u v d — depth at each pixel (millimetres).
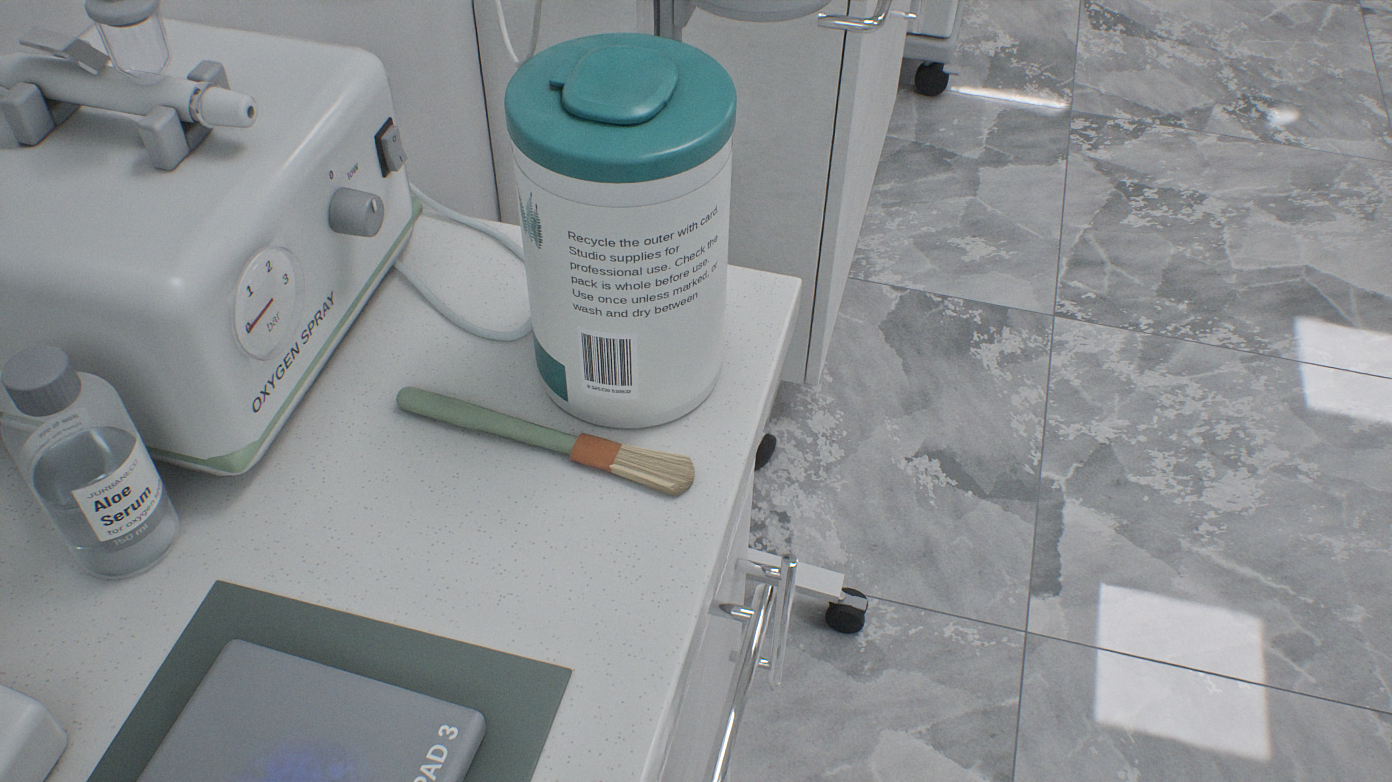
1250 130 2253
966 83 2347
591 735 520
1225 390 1781
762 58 1296
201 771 485
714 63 565
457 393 659
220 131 586
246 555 582
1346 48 2467
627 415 631
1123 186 2124
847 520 1603
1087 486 1650
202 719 501
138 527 553
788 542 1577
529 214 562
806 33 1261
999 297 1915
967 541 1582
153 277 513
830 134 1341
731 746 628
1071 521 1607
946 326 1867
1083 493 1641
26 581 569
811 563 1554
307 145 590
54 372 496
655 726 523
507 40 1197
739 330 697
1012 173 2145
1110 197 2102
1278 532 1599
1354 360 1829
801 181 1397
